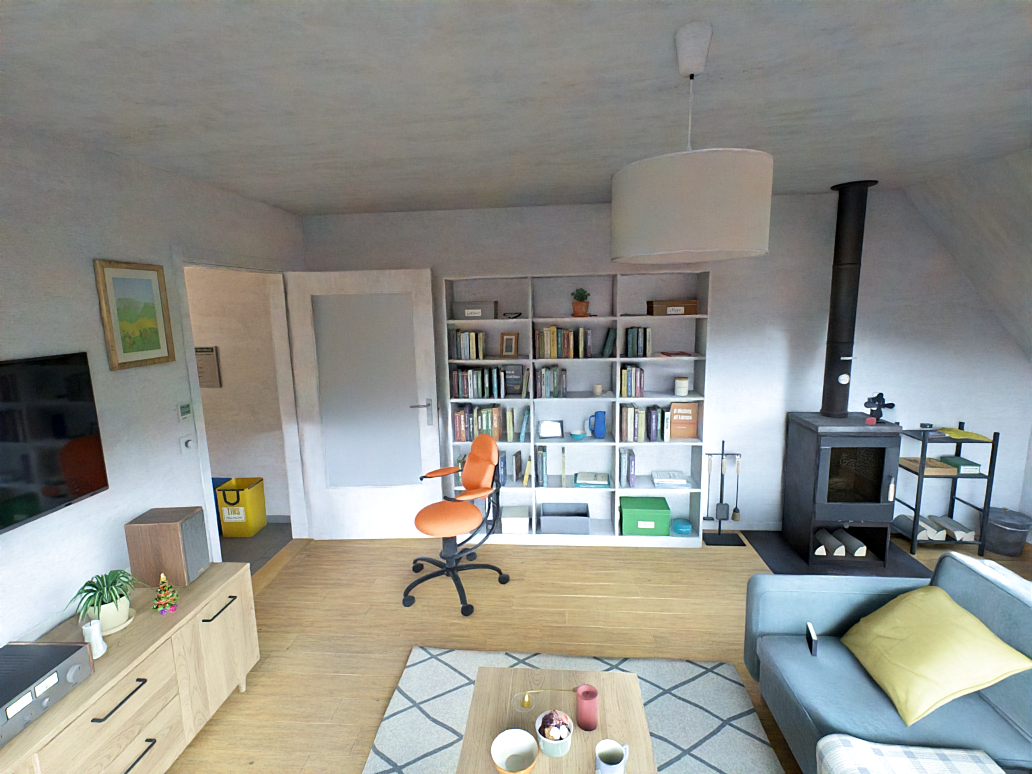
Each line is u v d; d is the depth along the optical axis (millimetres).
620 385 3532
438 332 3766
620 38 1293
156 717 1767
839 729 1569
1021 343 3404
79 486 1914
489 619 2810
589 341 3391
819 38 1327
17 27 1196
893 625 1762
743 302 3542
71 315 1954
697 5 1158
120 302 2156
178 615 1913
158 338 2356
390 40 1275
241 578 2231
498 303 3664
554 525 3619
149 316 2306
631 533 3594
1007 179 2660
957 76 1596
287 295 3539
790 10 1192
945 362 3495
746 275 3511
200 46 1289
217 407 4022
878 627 1794
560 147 2198
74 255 1970
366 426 3657
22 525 1715
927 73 1565
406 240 3673
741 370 3621
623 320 3607
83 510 1995
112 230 2137
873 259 3424
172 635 1839
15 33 1221
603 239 3553
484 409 3543
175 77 1458
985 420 3536
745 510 3790
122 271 2167
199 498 2627
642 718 1606
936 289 3422
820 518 3190
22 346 1778
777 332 3556
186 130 1891
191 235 2591
